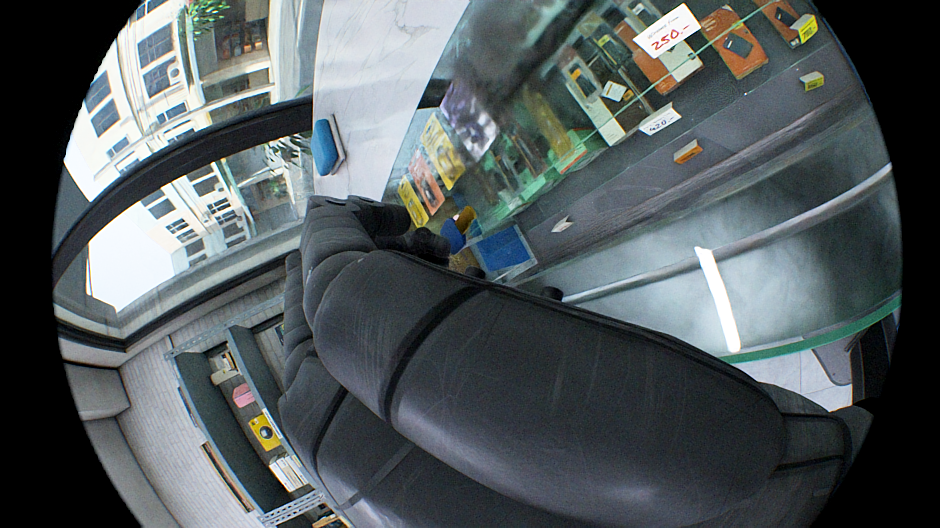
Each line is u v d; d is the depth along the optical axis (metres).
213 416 0.897
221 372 1.096
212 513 0.777
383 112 0.227
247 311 1.030
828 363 0.342
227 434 0.932
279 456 0.970
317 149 0.359
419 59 0.162
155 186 0.407
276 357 1.377
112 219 0.315
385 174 0.273
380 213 0.072
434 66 0.155
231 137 0.502
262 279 1.349
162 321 0.937
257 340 1.348
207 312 1.211
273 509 0.853
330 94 0.323
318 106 0.389
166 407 0.897
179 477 0.751
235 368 1.012
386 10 0.163
